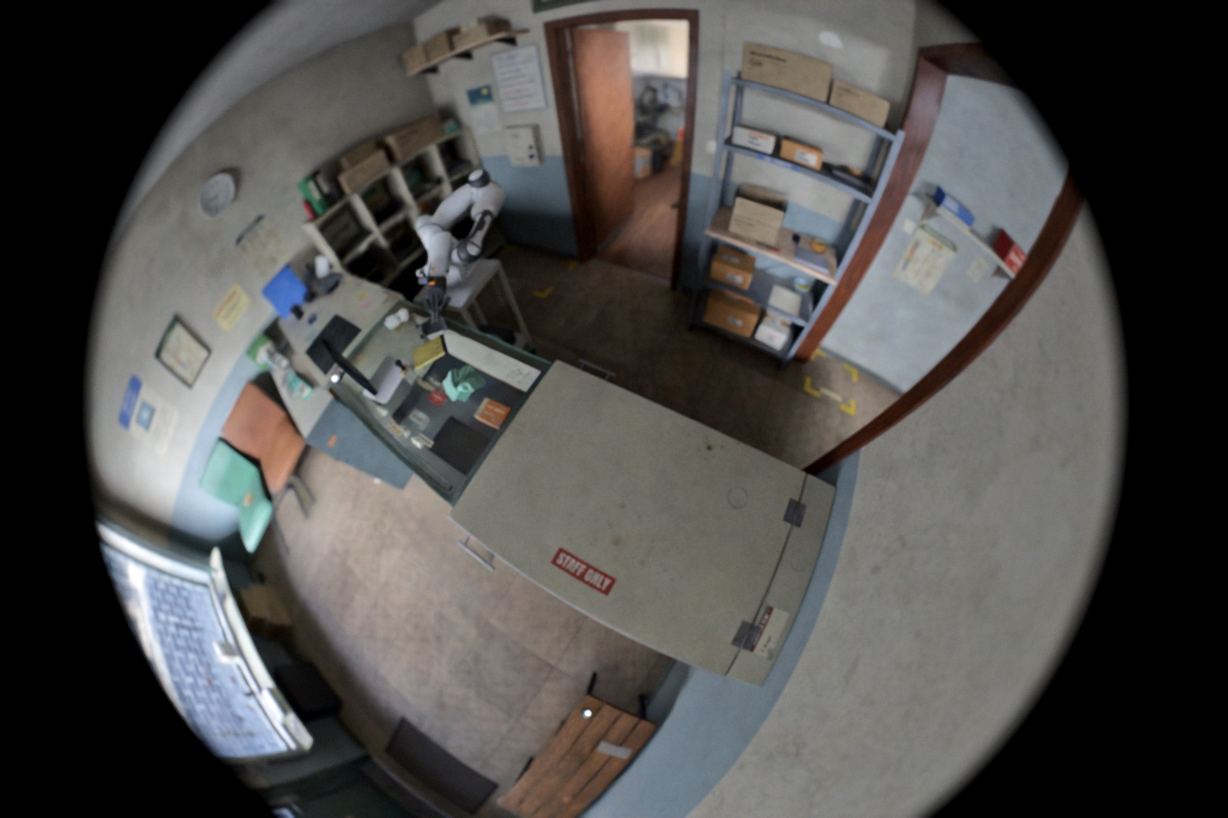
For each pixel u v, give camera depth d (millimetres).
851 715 229
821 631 474
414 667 1244
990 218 546
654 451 861
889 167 680
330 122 1025
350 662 1193
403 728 994
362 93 1065
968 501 252
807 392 1961
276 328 1483
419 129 1508
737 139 1051
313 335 1289
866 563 463
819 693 340
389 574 1535
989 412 251
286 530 1641
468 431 1115
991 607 116
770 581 663
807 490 765
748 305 1912
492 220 1074
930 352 1442
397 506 1758
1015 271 509
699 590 675
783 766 248
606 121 1834
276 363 1254
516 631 1392
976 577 171
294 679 813
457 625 1400
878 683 232
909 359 1615
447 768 871
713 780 352
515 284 2680
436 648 1321
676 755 569
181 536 683
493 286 2699
